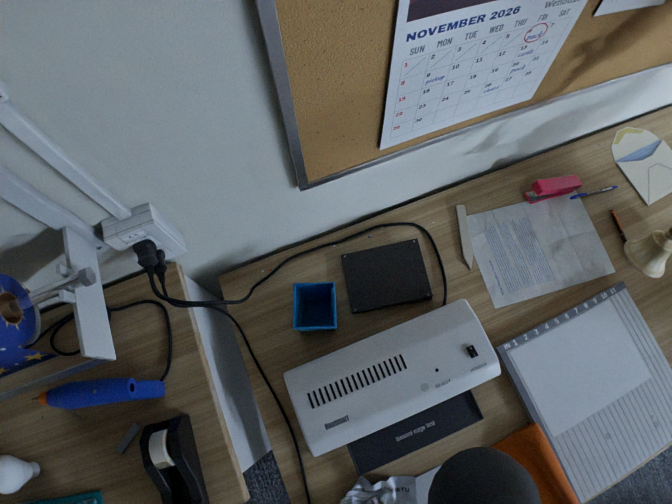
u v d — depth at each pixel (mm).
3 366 432
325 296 756
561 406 692
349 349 670
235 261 801
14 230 442
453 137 680
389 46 409
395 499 654
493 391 715
